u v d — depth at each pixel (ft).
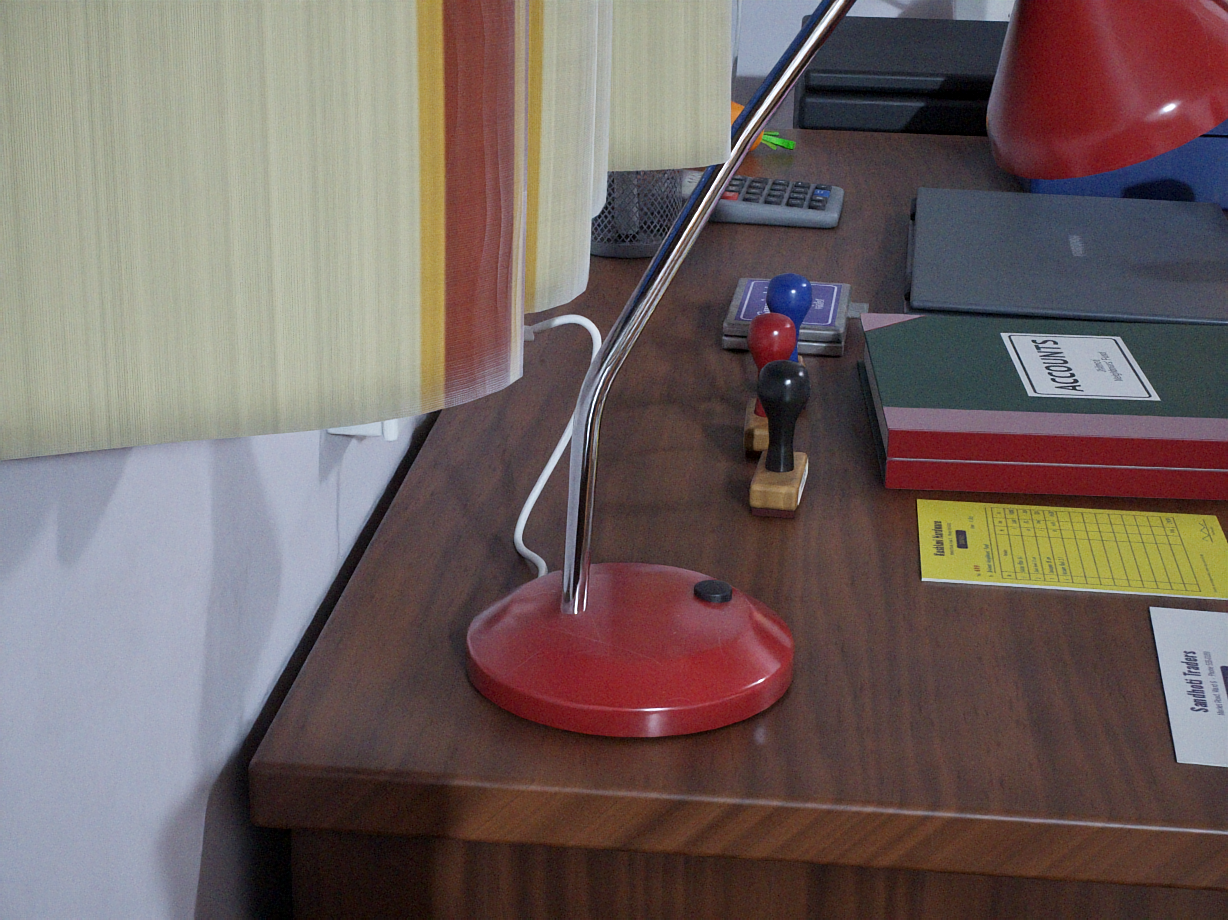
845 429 3.840
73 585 2.057
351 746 2.642
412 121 1.334
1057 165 2.734
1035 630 3.024
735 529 3.364
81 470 2.063
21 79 1.230
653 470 3.612
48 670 1.999
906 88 6.719
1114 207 5.256
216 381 1.329
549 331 4.387
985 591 3.153
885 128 6.759
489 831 2.593
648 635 2.754
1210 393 3.748
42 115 1.242
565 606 2.808
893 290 4.758
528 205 1.611
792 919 2.653
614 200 5.187
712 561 3.237
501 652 2.763
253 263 1.316
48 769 2.014
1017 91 2.766
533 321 4.454
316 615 3.146
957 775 2.608
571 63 1.605
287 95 1.293
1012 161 2.801
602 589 2.878
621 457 3.670
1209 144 5.528
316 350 1.347
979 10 8.673
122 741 2.239
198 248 1.303
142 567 2.277
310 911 2.713
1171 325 4.157
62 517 2.016
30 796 1.969
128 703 2.253
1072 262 4.724
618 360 2.706
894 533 3.364
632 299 2.698
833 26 2.651
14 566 1.896
